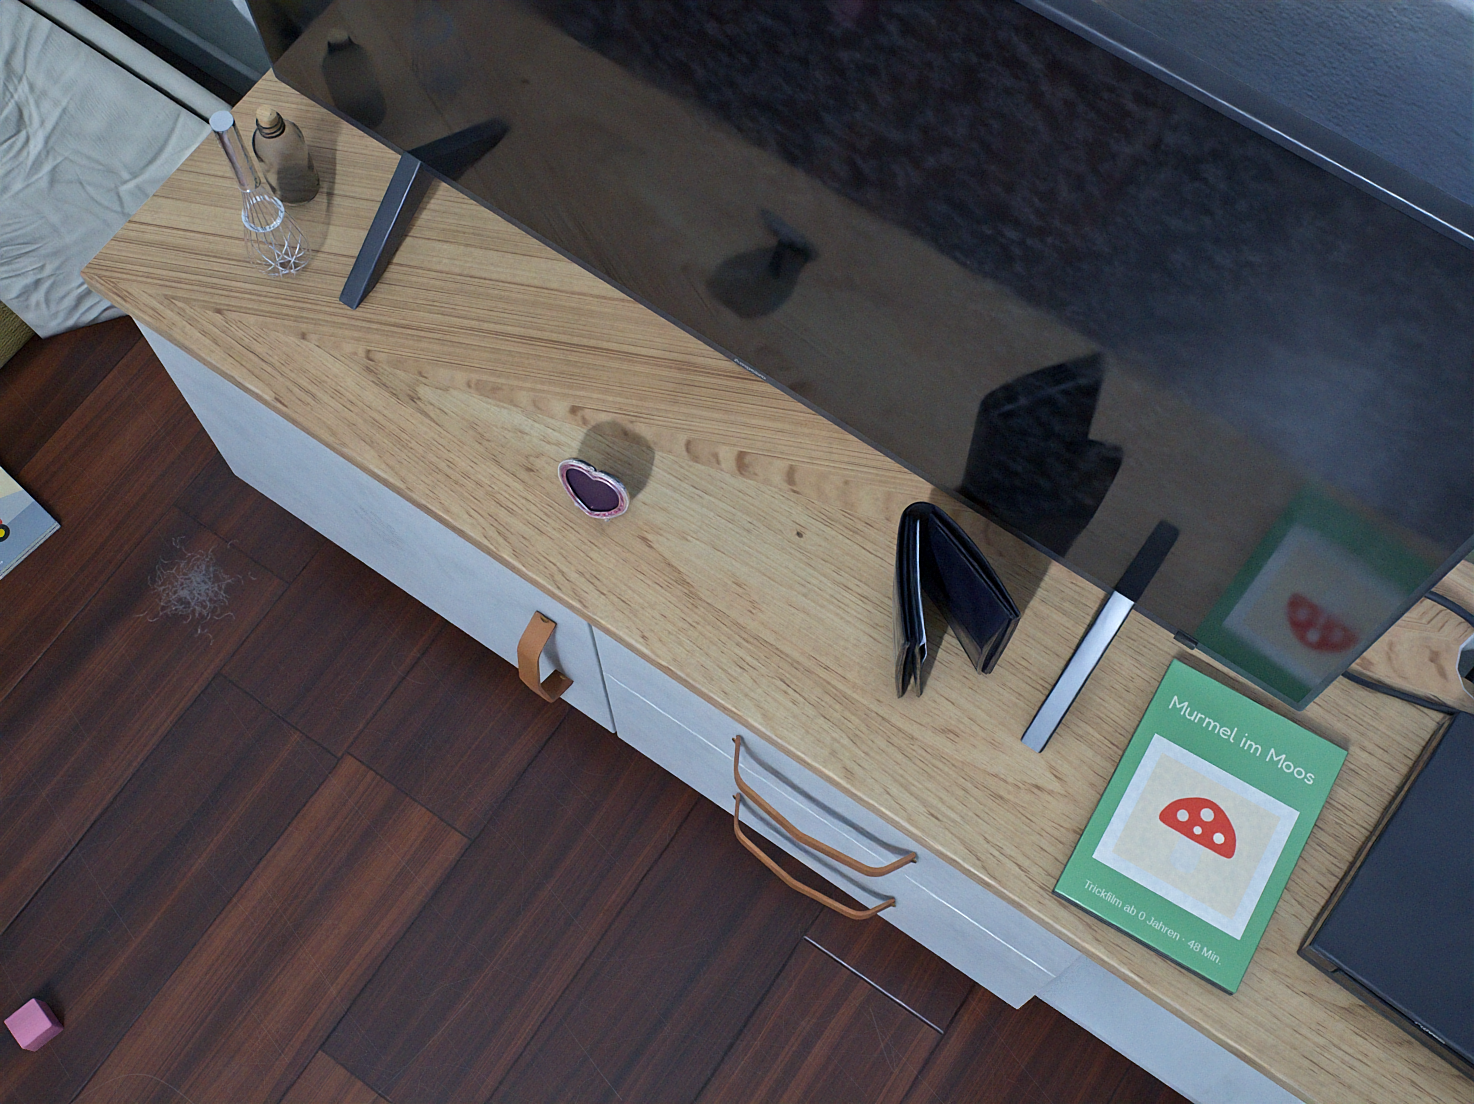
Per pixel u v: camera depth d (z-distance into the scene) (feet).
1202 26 3.453
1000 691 4.169
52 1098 5.452
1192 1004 3.907
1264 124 2.475
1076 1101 5.461
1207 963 3.895
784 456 4.389
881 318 3.609
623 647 4.471
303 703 5.918
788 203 3.456
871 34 2.847
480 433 4.409
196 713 5.904
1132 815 4.014
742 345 4.131
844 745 4.120
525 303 4.544
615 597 4.251
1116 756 4.113
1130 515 3.651
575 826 5.769
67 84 5.341
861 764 4.103
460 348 4.496
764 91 3.179
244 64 6.623
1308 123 2.471
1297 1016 3.899
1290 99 3.470
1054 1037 5.531
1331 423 2.953
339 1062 5.495
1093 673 4.186
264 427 4.923
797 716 4.145
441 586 5.231
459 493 4.349
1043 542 4.011
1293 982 3.925
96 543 6.126
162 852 5.733
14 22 5.107
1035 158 2.852
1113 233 2.889
